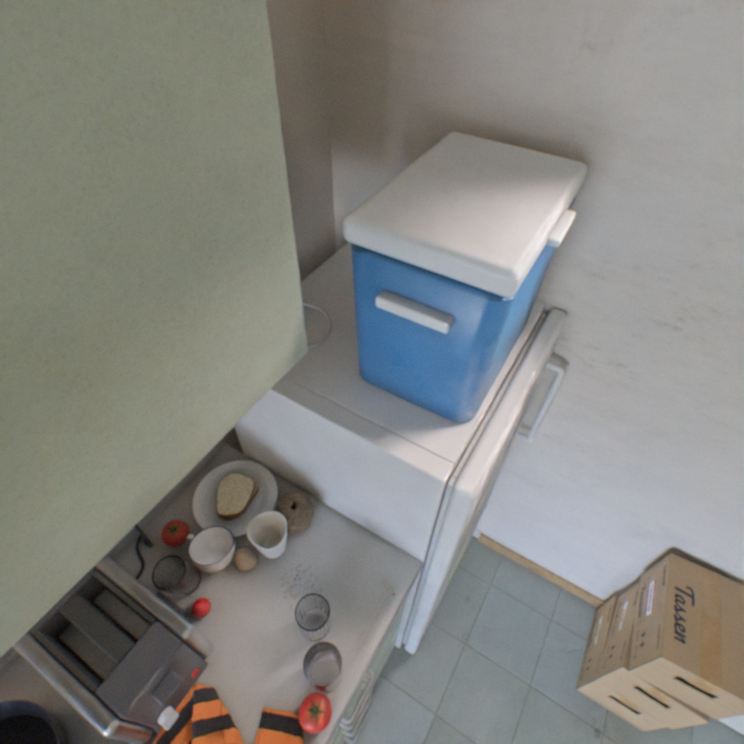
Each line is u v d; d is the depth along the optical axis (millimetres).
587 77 770
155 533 1059
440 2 812
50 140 304
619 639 1457
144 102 346
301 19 884
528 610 1804
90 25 298
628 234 891
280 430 981
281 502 1048
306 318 1024
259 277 546
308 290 1090
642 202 844
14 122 284
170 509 1098
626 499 1360
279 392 883
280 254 562
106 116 327
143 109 347
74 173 324
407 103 955
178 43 350
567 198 714
